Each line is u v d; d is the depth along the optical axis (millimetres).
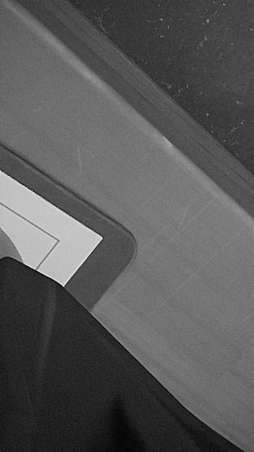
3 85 248
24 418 80
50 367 125
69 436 112
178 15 998
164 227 270
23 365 121
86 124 254
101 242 267
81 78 249
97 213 263
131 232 270
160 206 267
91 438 115
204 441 127
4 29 241
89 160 259
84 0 982
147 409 130
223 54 1020
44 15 258
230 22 1005
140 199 266
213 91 1038
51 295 145
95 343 139
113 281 273
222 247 274
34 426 80
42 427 111
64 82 249
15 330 128
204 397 298
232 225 272
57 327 136
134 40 1005
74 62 247
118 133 256
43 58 246
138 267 275
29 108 251
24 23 241
